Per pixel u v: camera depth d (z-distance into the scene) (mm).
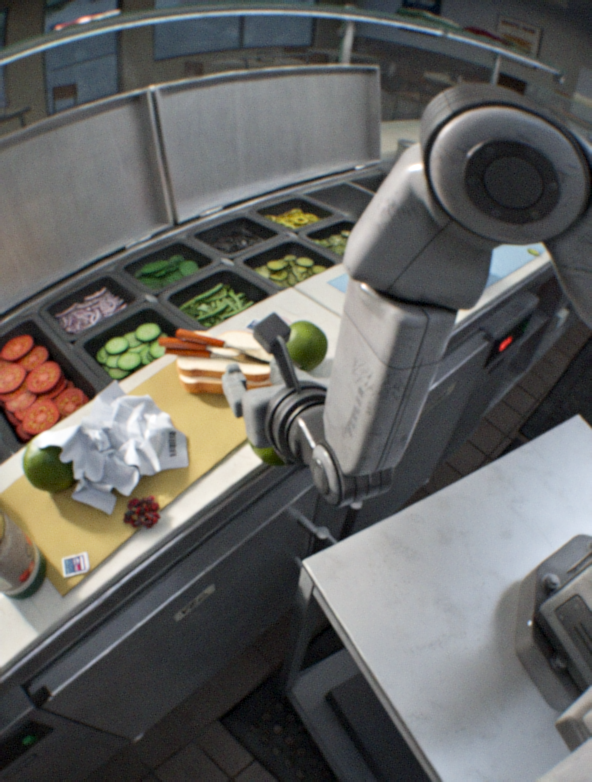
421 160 151
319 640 1422
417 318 212
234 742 1263
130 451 581
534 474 662
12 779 710
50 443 521
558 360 2175
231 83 813
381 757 1026
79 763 928
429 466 1440
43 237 786
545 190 137
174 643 842
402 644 530
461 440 1581
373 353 245
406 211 175
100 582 534
